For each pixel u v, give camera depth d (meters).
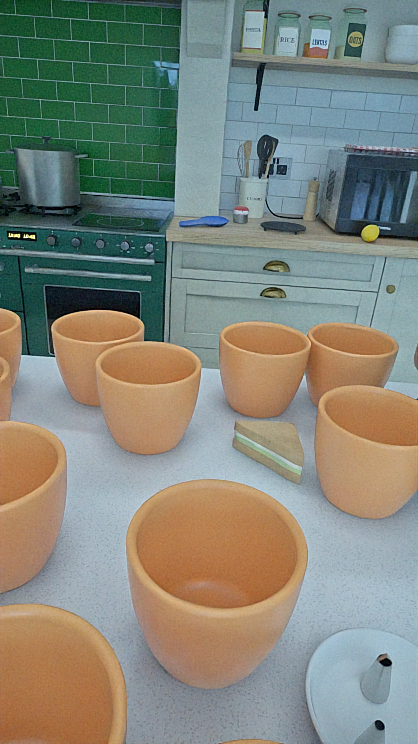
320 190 2.289
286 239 1.795
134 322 0.680
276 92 2.119
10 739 0.291
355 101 2.124
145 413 0.523
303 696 0.336
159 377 0.624
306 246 1.803
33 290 1.910
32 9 2.018
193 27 1.732
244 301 1.955
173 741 0.306
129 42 2.057
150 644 0.321
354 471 0.460
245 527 0.383
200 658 0.296
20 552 0.365
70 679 0.281
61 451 0.399
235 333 0.688
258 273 1.902
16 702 0.290
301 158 2.231
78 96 2.151
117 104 2.160
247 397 0.634
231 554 0.395
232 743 0.217
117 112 2.174
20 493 0.453
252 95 2.127
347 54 1.923
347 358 0.619
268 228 1.883
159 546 0.373
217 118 1.912
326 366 0.639
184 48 1.814
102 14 2.017
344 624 0.387
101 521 0.470
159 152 2.240
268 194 2.304
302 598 0.406
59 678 0.285
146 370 0.621
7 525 0.345
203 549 0.397
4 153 2.264
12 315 0.666
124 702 0.230
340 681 0.337
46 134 2.223
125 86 2.128
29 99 2.163
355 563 0.443
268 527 0.368
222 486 0.376
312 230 1.979
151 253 1.834
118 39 2.053
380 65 1.858
